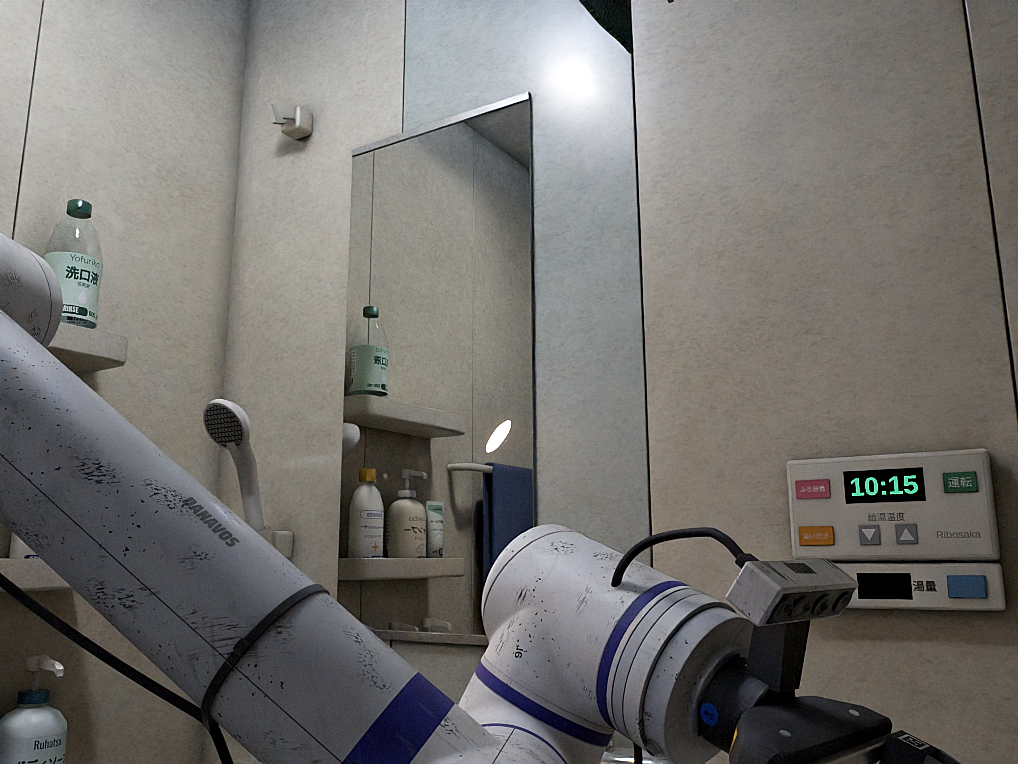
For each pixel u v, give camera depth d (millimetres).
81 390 495
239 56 1621
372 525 1264
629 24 739
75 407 479
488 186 1258
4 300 664
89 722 1227
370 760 415
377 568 1245
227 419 1274
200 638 431
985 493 842
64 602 1217
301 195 1481
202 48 1546
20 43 1252
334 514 1315
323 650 436
